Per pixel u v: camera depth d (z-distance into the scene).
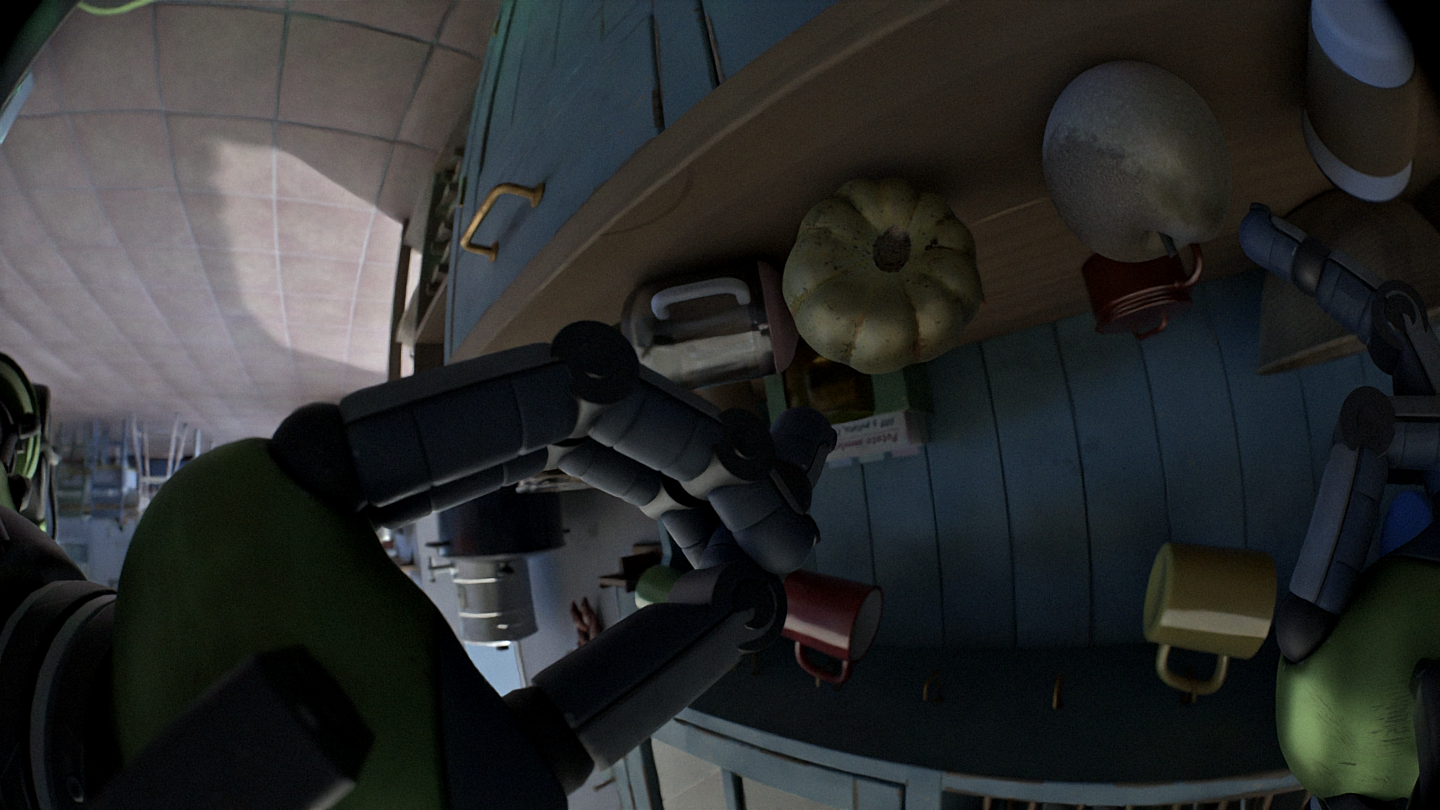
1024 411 0.458
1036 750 0.251
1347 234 0.092
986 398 0.491
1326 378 0.193
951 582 0.515
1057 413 0.430
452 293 0.520
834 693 0.452
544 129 0.345
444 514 0.877
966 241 0.172
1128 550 0.366
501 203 0.405
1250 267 0.248
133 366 1.391
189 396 2.075
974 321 0.424
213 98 0.505
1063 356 0.424
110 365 1.249
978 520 0.495
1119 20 0.080
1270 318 0.184
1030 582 0.445
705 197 0.206
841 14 0.120
